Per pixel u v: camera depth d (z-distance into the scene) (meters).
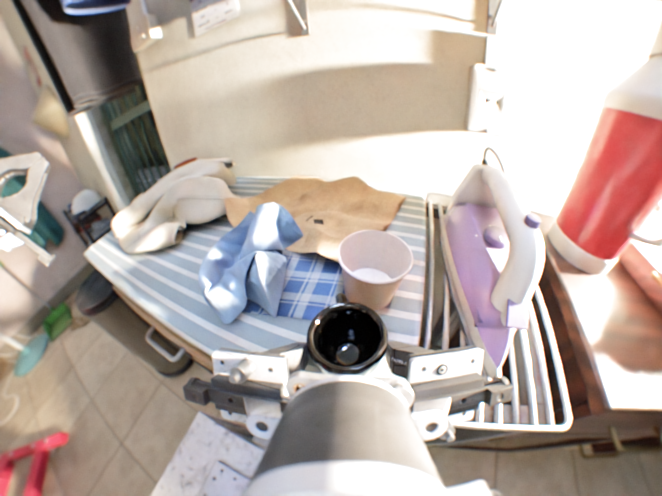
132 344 0.654
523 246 0.151
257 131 0.508
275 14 0.305
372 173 0.488
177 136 0.595
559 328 0.211
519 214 0.168
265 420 0.074
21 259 0.858
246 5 0.298
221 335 0.222
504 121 0.284
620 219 0.159
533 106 0.264
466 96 0.312
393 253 0.248
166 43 0.383
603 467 0.304
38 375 0.680
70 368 0.778
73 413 0.584
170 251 0.349
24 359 0.699
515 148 0.328
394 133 0.413
